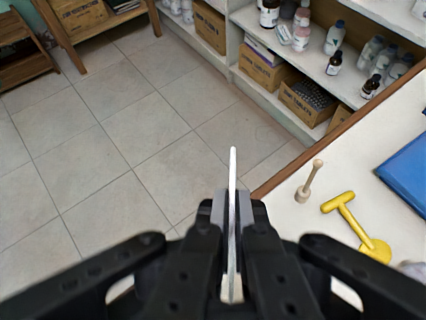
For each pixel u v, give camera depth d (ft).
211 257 0.243
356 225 1.282
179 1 6.124
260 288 0.206
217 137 5.193
